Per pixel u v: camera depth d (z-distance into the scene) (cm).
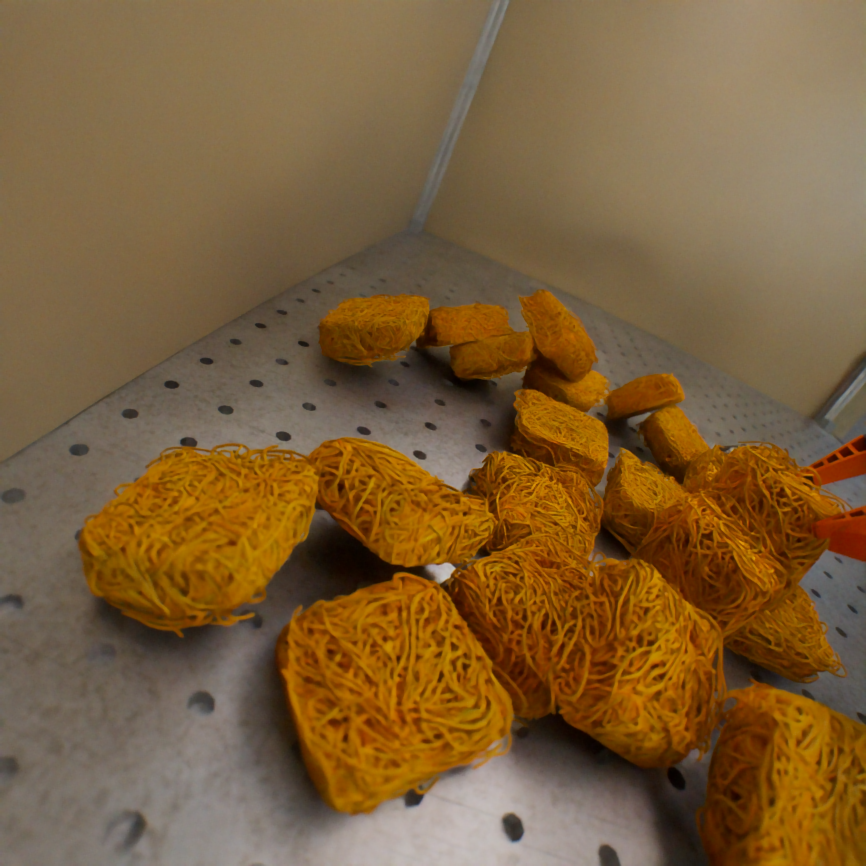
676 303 119.7
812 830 19.1
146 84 24.3
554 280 123.7
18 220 20.7
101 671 19.2
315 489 25.5
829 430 119.7
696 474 47.6
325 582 28.1
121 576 20.0
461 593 28.1
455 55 85.9
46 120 19.9
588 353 56.7
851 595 49.4
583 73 100.0
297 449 37.0
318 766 16.9
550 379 57.9
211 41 27.3
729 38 91.4
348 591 28.2
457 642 21.8
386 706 19.2
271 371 44.4
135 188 27.3
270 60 34.0
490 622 26.5
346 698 18.5
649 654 22.4
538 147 109.6
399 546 24.3
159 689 19.7
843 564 55.4
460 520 26.5
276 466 26.0
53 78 19.5
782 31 89.4
